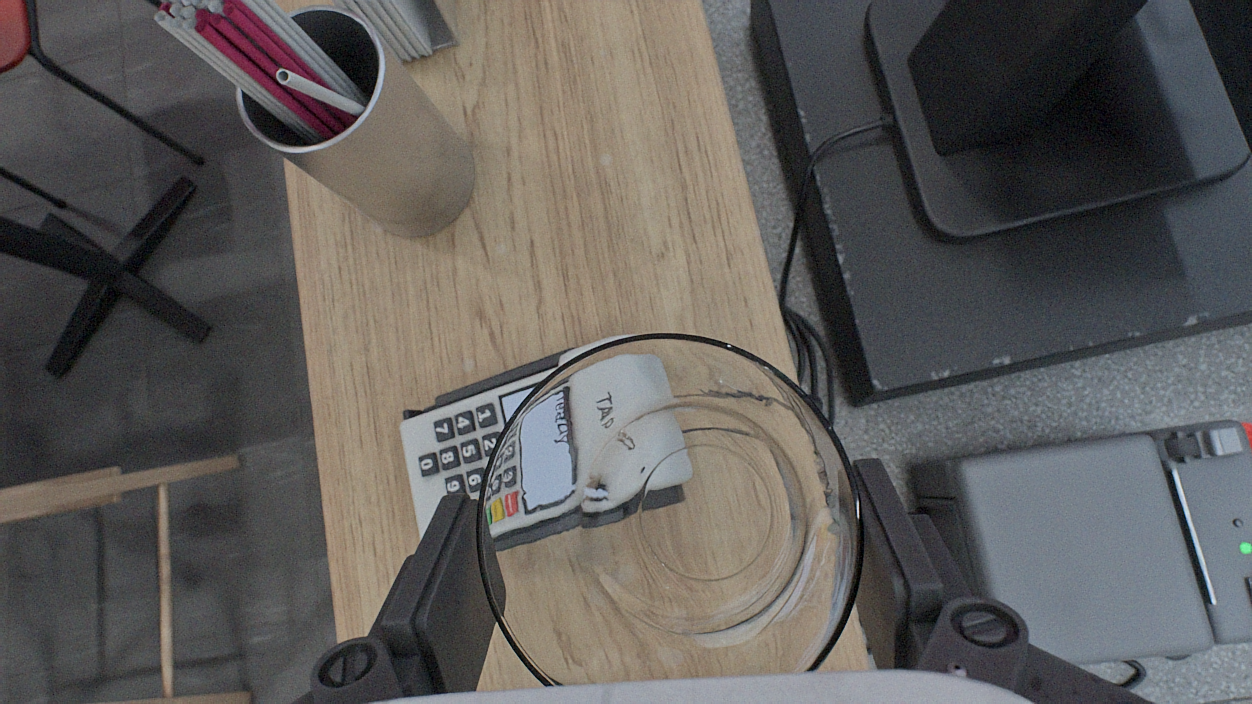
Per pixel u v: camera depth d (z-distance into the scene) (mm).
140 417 1813
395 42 499
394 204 446
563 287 477
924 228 566
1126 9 398
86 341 1856
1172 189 521
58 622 1750
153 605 1720
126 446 1805
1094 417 625
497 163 500
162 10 311
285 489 1719
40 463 1833
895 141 582
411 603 127
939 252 561
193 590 1711
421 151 425
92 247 1855
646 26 500
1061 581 477
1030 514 486
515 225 490
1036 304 543
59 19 2072
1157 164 523
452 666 135
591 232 480
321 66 380
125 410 1823
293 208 519
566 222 484
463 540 148
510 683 438
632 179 482
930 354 549
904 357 552
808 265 687
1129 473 481
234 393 1784
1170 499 476
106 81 2010
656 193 478
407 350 486
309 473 1717
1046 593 477
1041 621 474
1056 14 409
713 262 464
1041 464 490
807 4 614
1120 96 535
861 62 598
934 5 569
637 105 491
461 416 419
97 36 2041
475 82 514
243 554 1707
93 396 1844
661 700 88
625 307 468
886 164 580
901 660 123
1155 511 475
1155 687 584
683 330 459
